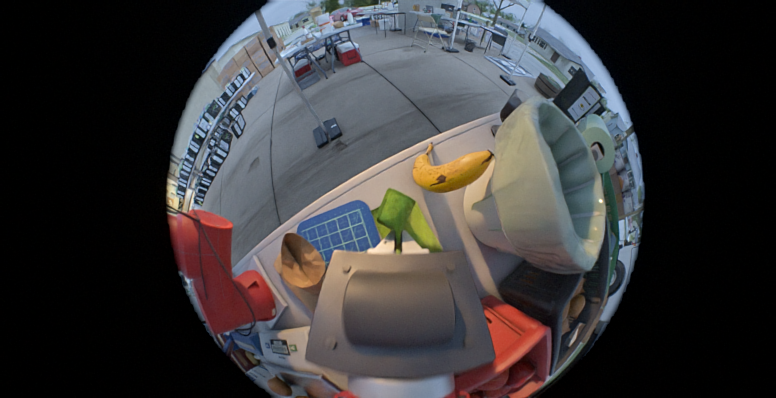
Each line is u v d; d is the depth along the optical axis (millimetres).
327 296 64
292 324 187
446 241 249
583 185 106
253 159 1139
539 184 77
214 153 868
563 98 332
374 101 1277
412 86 1350
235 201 998
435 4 1383
